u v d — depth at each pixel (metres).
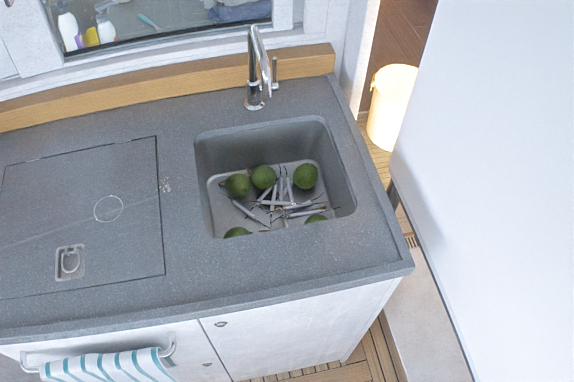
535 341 0.594
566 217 0.499
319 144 1.103
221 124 1.011
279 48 1.065
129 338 0.846
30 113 0.975
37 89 0.984
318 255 0.828
